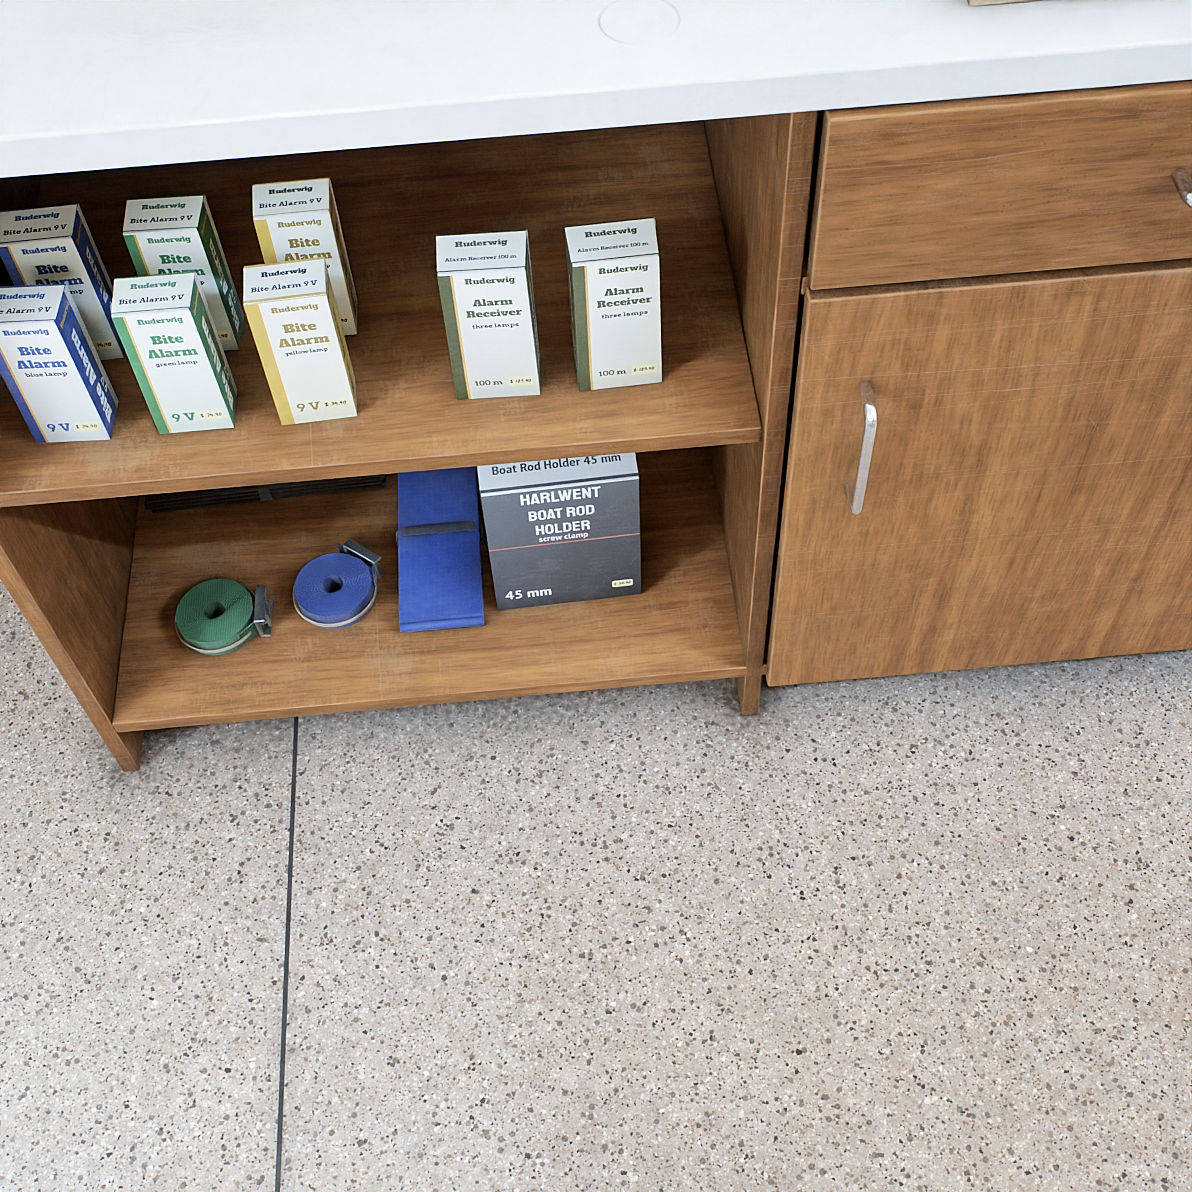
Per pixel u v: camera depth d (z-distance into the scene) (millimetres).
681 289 1295
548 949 1428
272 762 1555
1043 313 1081
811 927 1431
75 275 1193
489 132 915
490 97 896
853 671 1474
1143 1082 1337
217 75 916
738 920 1438
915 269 1035
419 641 1516
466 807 1517
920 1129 1321
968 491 1248
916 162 958
